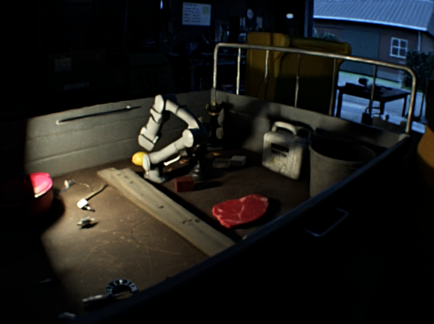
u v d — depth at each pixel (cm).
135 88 320.9
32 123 130.6
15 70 396.2
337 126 150.6
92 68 281.4
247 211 122.8
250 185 149.3
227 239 100.5
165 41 516.2
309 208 65.3
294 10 735.2
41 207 104.9
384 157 98.0
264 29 755.4
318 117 157.3
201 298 47.3
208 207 128.3
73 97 286.7
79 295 75.3
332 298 148.0
